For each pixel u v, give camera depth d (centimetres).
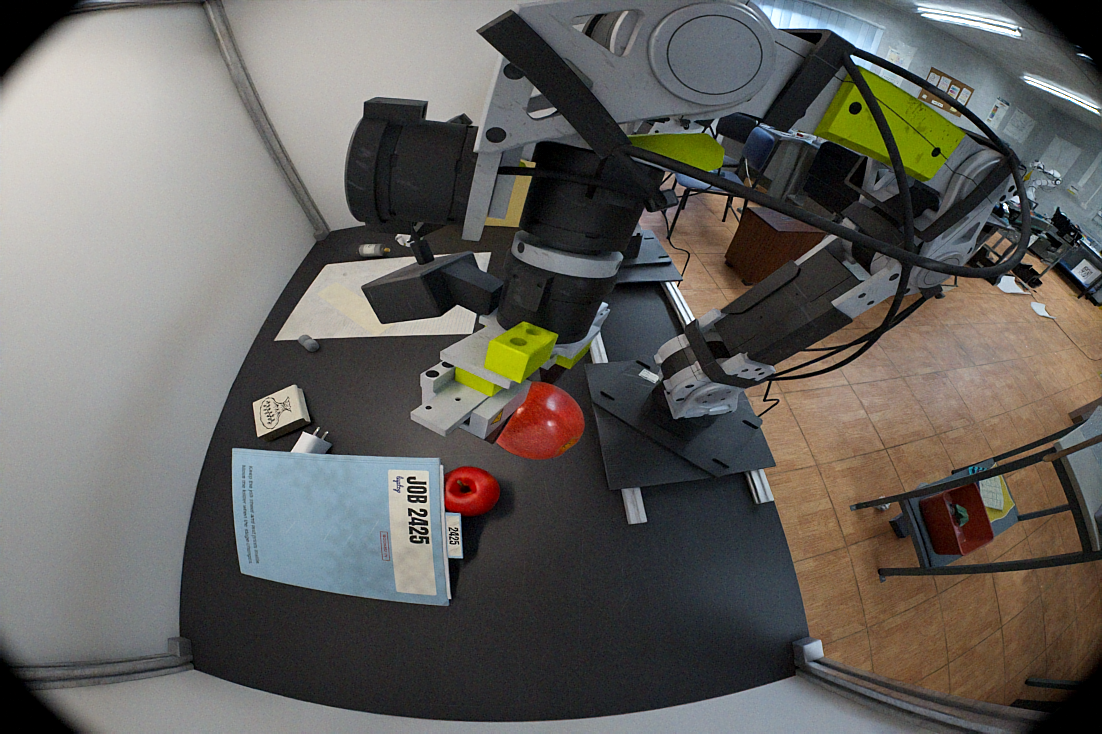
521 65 7.3
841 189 129.3
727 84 7.9
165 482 36.5
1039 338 159.1
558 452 26.9
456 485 39.1
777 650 28.7
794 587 33.7
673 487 43.6
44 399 20.0
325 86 50.7
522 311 18.5
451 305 20.2
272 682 24.9
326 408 52.1
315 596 34.0
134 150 27.3
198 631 27.6
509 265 17.5
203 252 47.6
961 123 241.1
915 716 9.4
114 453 29.1
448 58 50.4
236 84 41.8
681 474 42.2
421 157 11.3
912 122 8.2
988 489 78.3
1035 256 198.3
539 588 36.0
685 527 40.2
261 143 56.8
